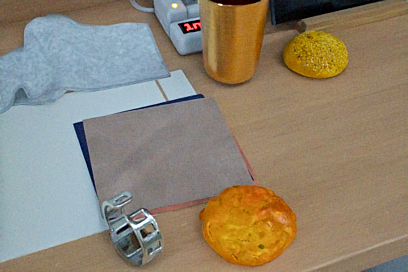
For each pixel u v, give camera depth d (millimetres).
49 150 614
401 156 611
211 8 616
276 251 511
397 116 655
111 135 625
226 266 515
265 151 616
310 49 689
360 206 563
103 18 798
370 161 605
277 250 511
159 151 608
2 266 515
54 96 665
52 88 675
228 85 695
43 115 653
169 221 550
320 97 679
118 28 762
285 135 633
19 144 621
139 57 726
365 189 578
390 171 595
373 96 680
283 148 619
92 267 514
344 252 525
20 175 589
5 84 668
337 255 523
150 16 802
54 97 664
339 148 619
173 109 655
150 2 828
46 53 715
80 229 541
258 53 670
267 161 606
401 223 548
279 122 648
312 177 590
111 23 790
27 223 546
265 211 517
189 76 707
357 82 698
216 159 600
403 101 673
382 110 662
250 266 515
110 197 564
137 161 598
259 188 539
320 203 566
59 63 705
